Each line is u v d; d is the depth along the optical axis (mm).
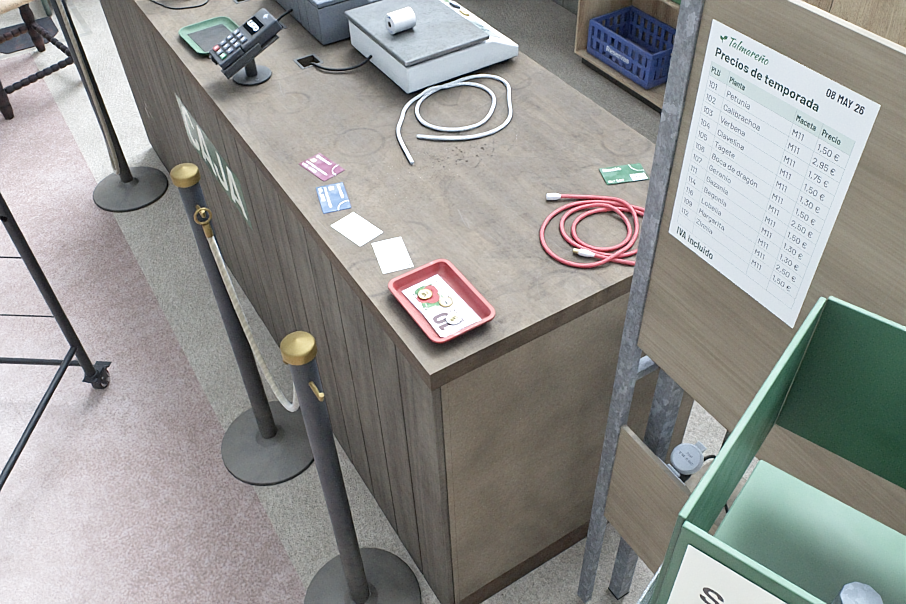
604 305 1386
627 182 1559
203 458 2212
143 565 1993
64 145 3332
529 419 1486
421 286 1362
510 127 1708
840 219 818
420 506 1655
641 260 1140
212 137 2024
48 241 2894
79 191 3102
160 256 2817
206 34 2041
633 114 3368
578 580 1931
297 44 1999
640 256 1138
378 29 1841
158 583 1958
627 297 1411
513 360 1335
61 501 2129
